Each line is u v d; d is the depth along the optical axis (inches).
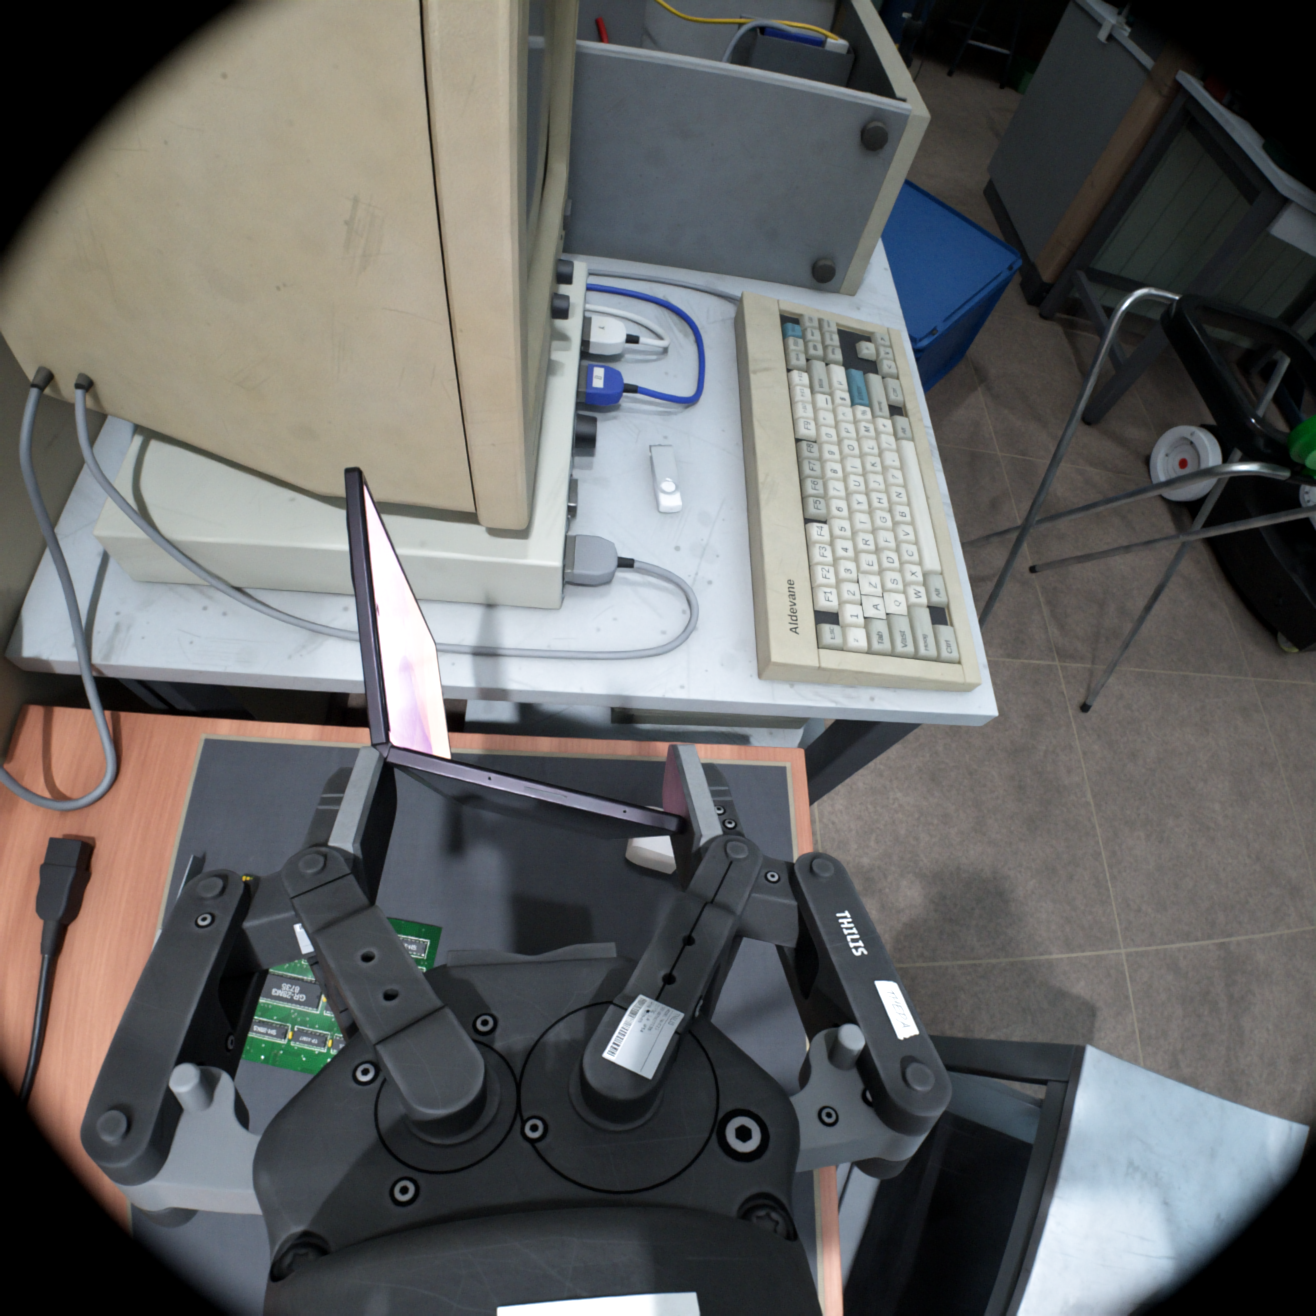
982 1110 34.11
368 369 11.74
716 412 23.75
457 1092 3.63
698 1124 3.96
